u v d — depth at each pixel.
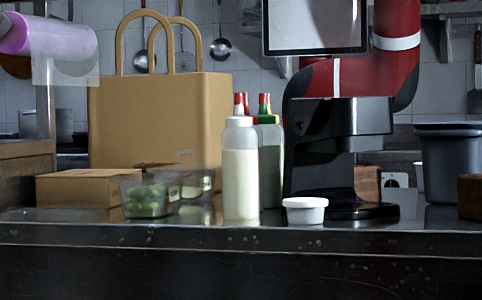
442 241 1.356
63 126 4.159
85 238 1.560
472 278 1.350
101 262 1.559
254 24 3.735
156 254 1.522
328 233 1.414
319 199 1.483
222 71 4.165
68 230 1.570
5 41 1.647
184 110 1.995
